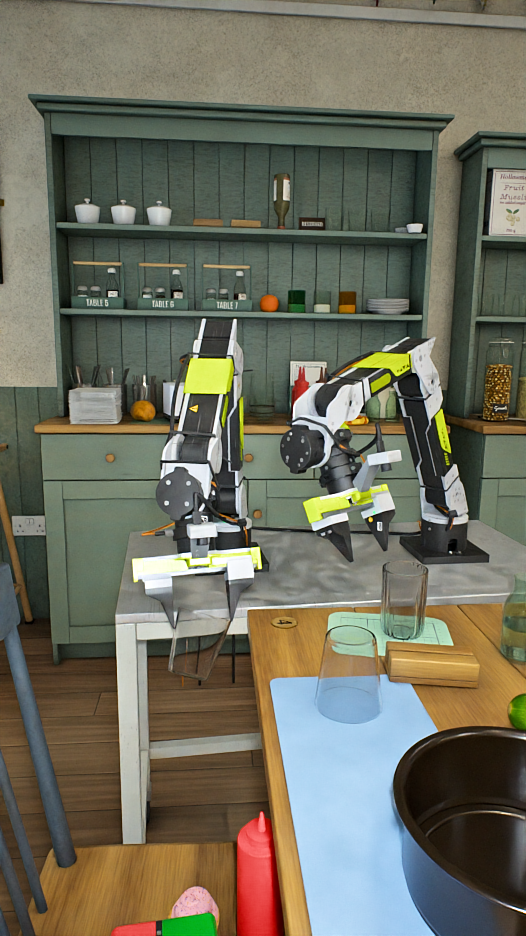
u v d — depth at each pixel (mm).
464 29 2398
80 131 2166
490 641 908
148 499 2201
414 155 2451
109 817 1558
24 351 2476
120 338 2482
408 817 457
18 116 2319
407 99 2427
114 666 2293
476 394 2653
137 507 2203
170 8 2297
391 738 670
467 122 2462
